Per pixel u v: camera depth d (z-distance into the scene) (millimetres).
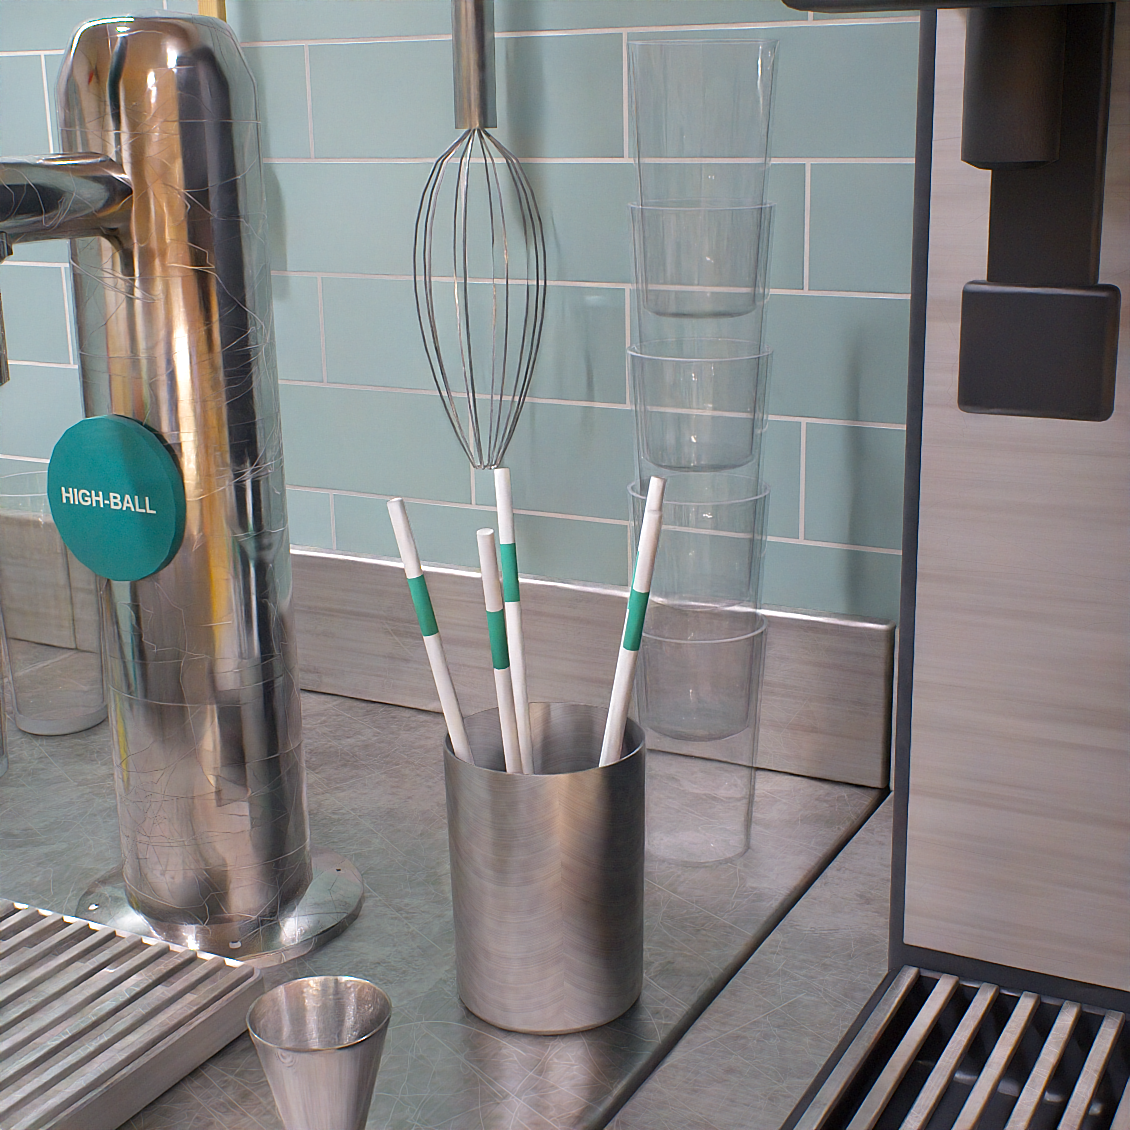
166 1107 623
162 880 733
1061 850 572
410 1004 691
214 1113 619
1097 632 548
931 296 547
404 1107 621
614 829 651
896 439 860
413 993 700
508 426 964
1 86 1078
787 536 900
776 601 913
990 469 552
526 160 919
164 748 715
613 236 906
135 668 711
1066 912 576
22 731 1001
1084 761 560
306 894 763
